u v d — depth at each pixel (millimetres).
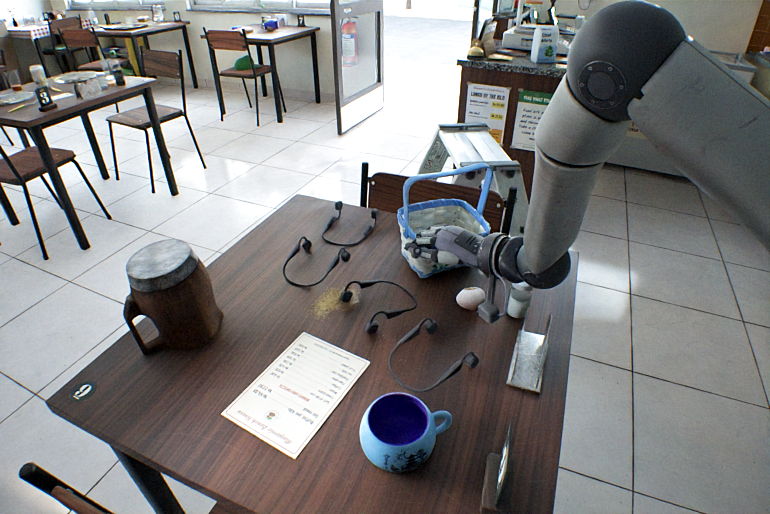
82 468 1336
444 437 655
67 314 1925
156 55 2898
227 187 2989
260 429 658
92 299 2015
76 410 674
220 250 2366
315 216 1191
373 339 821
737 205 307
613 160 3312
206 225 2577
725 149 291
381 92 4354
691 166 316
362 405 701
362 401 707
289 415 680
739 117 284
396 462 577
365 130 3949
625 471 1364
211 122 4122
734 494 1286
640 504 1274
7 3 5054
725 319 1954
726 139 289
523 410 695
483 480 600
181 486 1308
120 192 2923
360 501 574
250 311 878
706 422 1507
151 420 666
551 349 804
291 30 4053
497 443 647
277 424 666
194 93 4987
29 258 2278
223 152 3505
